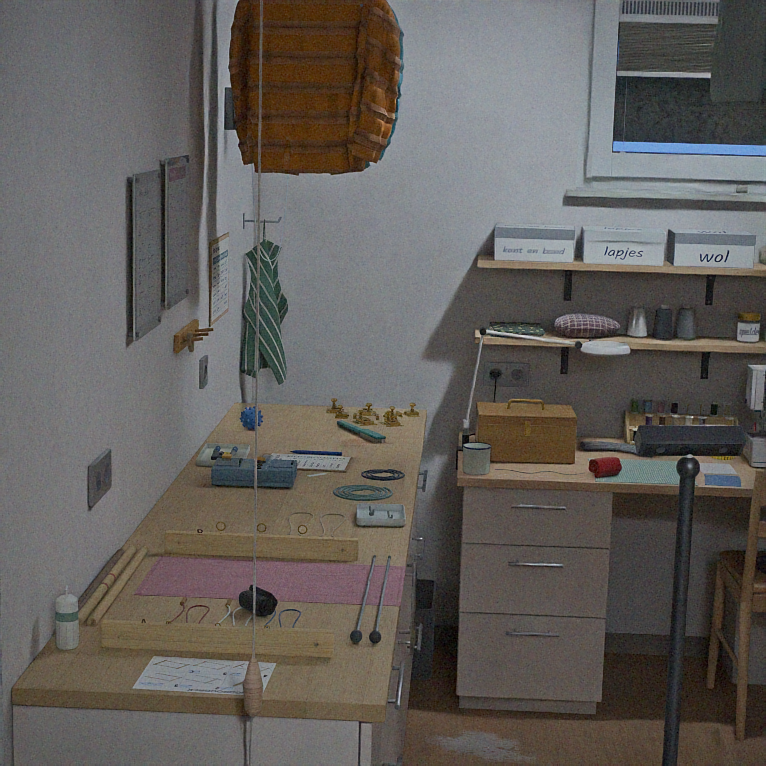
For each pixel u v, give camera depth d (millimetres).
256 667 2413
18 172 2441
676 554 1843
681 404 5181
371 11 3975
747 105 3327
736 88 3151
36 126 2533
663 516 5251
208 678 2556
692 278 5106
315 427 4520
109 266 3088
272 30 4012
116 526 3237
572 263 4928
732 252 4906
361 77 4020
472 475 4627
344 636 2774
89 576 3013
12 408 2454
